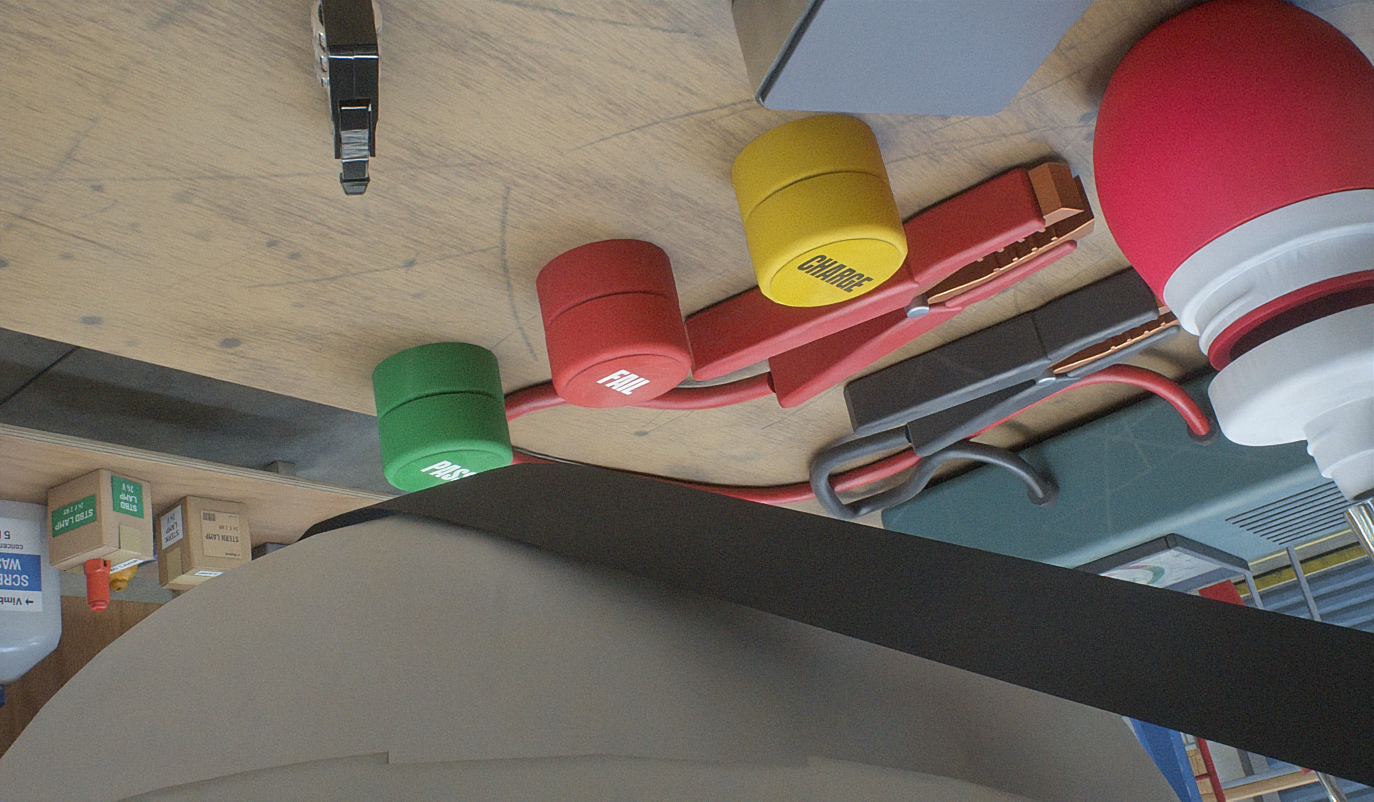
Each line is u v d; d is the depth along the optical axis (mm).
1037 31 293
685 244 407
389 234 366
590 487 79
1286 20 330
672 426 543
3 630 1903
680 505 74
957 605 57
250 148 318
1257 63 323
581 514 74
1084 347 500
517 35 302
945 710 63
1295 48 323
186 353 402
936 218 413
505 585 67
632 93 331
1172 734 3165
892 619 56
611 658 60
